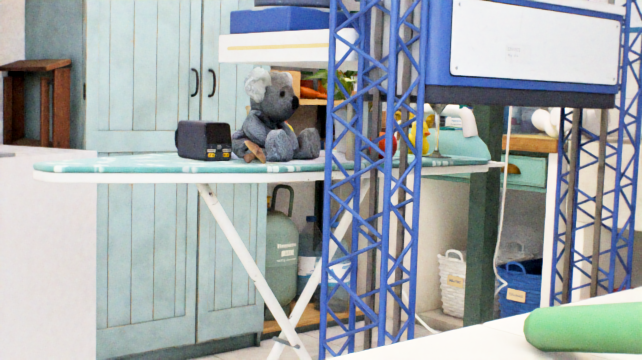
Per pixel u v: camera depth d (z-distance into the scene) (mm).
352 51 1223
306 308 4118
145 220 3216
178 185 3295
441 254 4114
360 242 4343
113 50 3069
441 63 1117
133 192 3172
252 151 1743
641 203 3202
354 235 1207
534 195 4281
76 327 2555
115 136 3098
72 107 3080
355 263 1211
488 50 1166
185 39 3256
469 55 1142
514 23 1196
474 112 2431
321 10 1373
